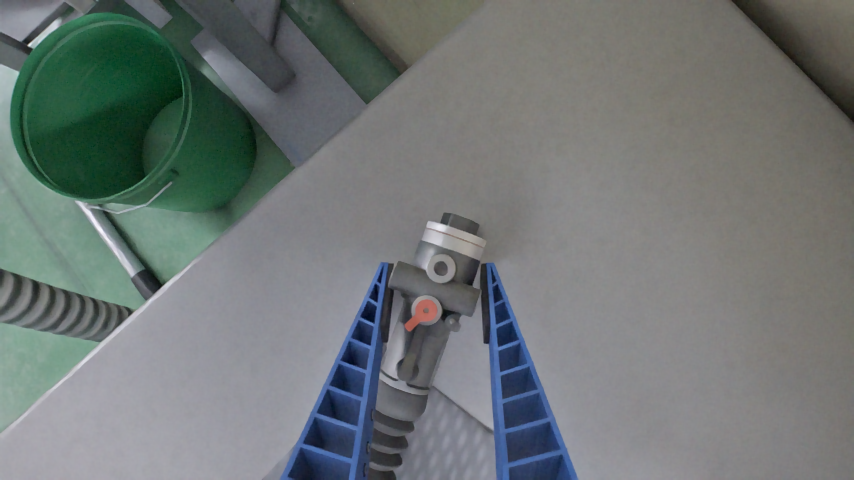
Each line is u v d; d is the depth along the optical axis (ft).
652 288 0.686
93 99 3.389
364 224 0.730
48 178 2.919
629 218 0.695
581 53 0.716
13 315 1.187
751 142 0.685
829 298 0.663
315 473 0.497
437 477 0.694
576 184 0.704
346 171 0.737
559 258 0.700
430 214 0.721
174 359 0.744
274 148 3.849
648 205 0.693
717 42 0.698
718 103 0.693
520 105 0.719
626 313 0.687
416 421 0.702
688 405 0.671
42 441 0.756
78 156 3.299
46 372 3.912
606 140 0.704
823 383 0.656
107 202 2.837
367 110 0.741
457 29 0.737
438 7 1.952
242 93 3.834
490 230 0.712
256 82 3.828
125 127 3.731
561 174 0.707
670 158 0.694
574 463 0.680
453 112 0.728
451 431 0.697
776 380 0.662
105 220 3.851
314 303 0.729
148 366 0.747
